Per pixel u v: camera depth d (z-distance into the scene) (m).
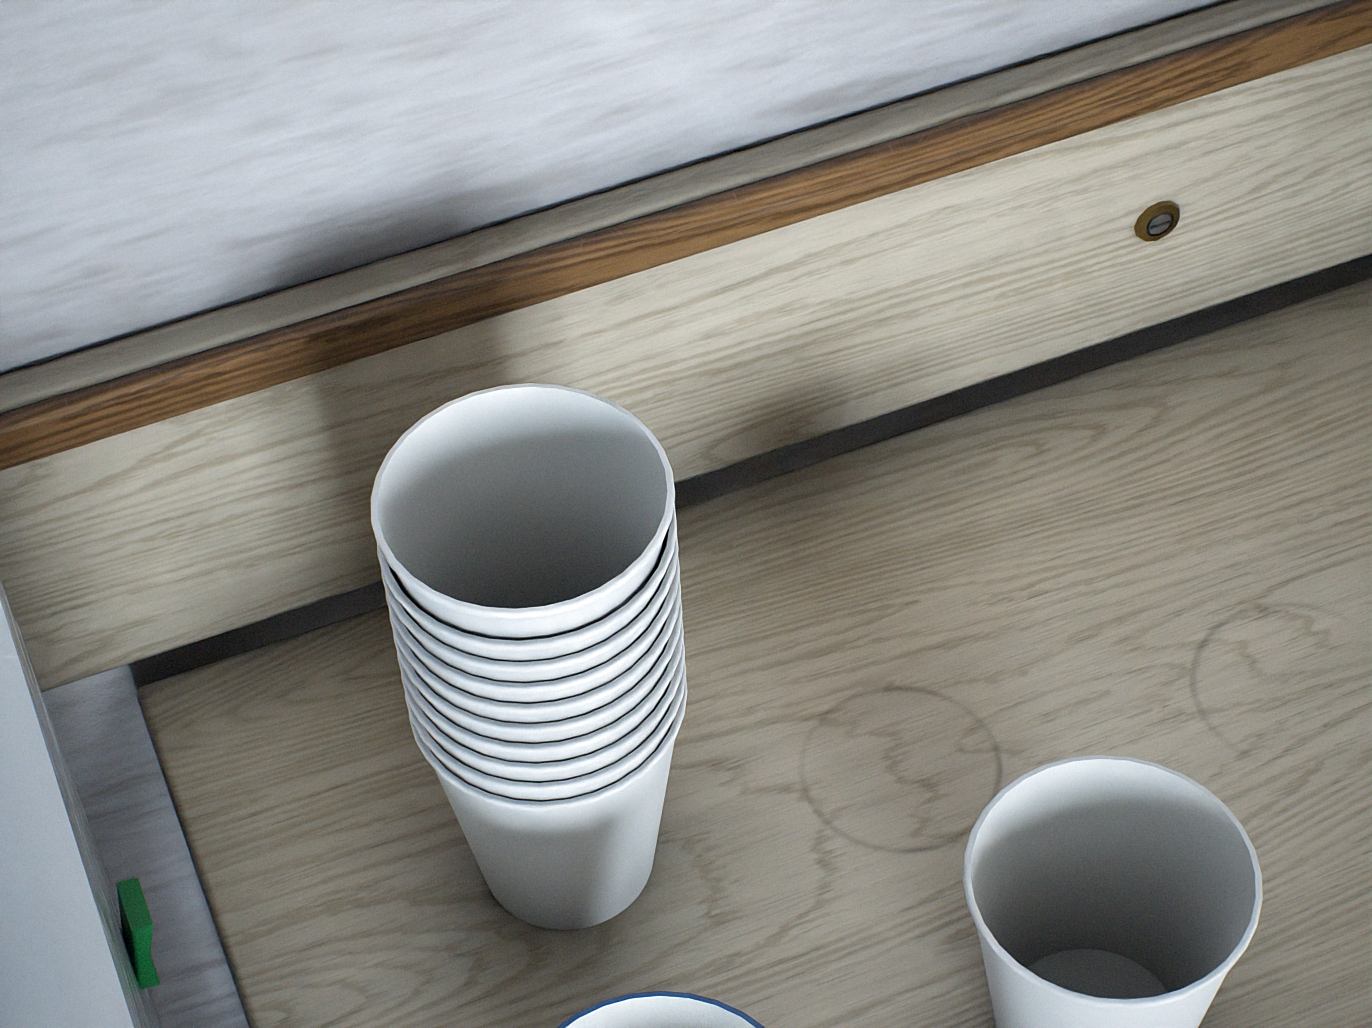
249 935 0.790
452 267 0.775
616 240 0.781
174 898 0.959
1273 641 0.843
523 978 0.778
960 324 0.873
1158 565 0.863
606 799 0.726
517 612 0.657
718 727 0.830
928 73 0.810
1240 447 0.893
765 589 0.863
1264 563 0.862
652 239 0.785
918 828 0.805
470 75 0.745
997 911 0.738
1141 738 0.822
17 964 0.589
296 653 0.854
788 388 0.863
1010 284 0.868
